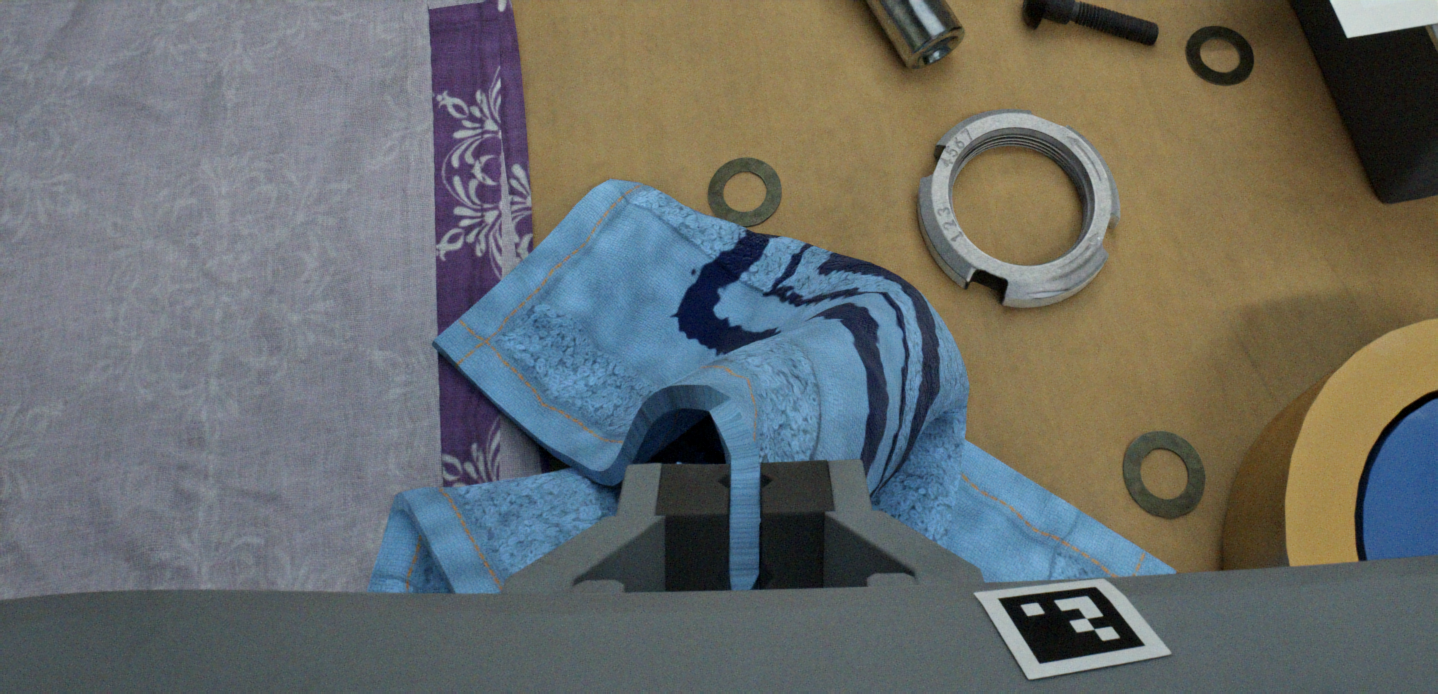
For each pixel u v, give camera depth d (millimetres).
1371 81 355
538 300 325
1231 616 116
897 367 251
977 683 106
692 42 383
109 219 328
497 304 322
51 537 283
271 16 369
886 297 271
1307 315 342
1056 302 341
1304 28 391
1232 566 292
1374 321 342
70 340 309
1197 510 312
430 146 345
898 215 354
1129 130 372
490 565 259
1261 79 384
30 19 369
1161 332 338
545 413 306
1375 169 359
